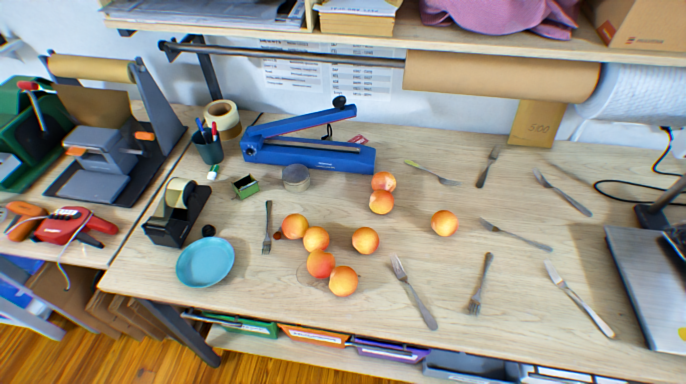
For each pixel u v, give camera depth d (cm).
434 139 123.4
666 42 66.1
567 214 101.3
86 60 100.5
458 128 128.3
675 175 110.3
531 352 77.0
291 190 107.4
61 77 107.4
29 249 96.0
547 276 88.7
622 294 85.3
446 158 117.0
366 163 108.3
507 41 70.8
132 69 98.4
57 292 134.5
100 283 89.1
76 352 161.7
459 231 98.0
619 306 83.4
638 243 88.3
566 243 94.9
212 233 97.5
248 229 99.4
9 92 108.9
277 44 115.1
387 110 127.6
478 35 72.7
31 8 120.4
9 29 128.5
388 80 118.2
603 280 87.8
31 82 105.0
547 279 88.2
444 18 73.6
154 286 88.4
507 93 87.9
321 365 140.2
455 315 82.5
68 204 106.3
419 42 71.6
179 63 127.3
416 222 100.2
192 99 139.2
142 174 111.9
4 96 109.1
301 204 105.0
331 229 99.0
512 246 94.6
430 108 123.9
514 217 100.8
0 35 126.2
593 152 118.0
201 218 102.1
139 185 108.8
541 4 67.2
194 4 77.3
